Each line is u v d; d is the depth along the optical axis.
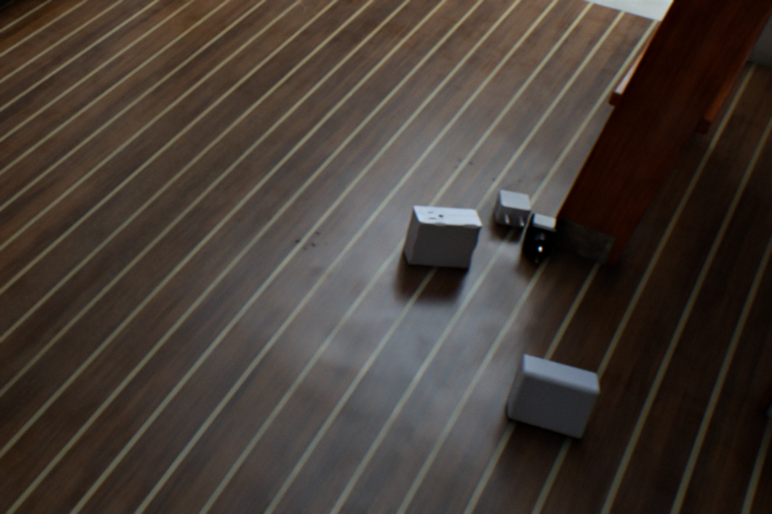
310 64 2.046
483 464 1.327
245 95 1.954
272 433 1.348
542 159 1.824
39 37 2.102
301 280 1.567
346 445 1.339
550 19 2.205
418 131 1.878
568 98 1.974
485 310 1.534
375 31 2.152
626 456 1.349
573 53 2.100
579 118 1.924
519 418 1.375
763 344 1.508
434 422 1.373
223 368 1.428
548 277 1.594
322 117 1.904
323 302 1.533
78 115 1.889
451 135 1.871
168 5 2.219
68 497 1.265
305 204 1.707
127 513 1.251
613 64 2.071
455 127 1.891
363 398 1.398
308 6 2.229
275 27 2.156
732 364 1.477
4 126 1.856
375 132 1.872
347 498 1.279
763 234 1.690
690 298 1.572
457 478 1.309
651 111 1.488
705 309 1.556
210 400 1.385
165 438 1.335
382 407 1.388
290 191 1.733
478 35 2.148
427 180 1.767
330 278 1.573
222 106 1.924
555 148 1.850
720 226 1.701
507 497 1.293
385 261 1.607
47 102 1.919
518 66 2.058
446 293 1.558
